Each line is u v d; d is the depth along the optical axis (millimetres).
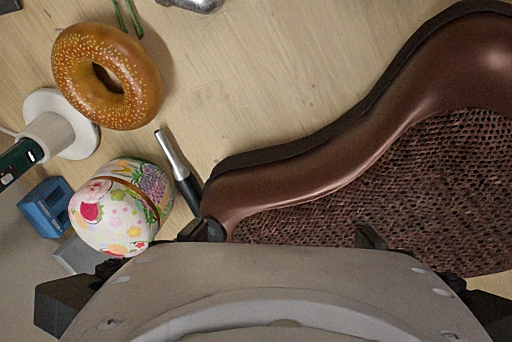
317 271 116
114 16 371
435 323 90
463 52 248
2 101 462
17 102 457
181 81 390
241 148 414
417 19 310
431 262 309
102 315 90
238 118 396
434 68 257
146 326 63
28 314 508
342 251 147
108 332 81
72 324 90
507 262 293
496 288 427
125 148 453
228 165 391
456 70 249
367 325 60
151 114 380
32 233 535
